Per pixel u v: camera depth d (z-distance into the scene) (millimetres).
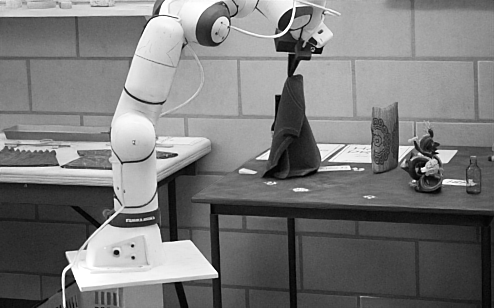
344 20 4340
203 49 4523
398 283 4412
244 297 4609
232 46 4486
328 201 3516
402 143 4335
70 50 4693
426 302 4388
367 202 3487
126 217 3247
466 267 4325
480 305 4328
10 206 4872
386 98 4331
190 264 3279
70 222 4798
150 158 3214
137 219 3244
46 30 4714
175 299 4700
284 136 3826
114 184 3269
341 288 4482
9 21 4758
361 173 3859
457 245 4324
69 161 4218
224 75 4511
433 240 4350
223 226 4595
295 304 4440
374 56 4324
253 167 4008
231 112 4522
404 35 4280
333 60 4374
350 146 4276
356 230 4435
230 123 4530
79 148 4442
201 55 4529
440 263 4352
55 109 4749
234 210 3641
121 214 3254
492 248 4286
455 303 4356
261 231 4551
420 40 4265
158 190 4658
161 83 3215
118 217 3258
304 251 4508
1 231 4900
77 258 3377
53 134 4602
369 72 4337
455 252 4330
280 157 3886
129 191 3238
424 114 4297
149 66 3202
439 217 3449
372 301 4451
